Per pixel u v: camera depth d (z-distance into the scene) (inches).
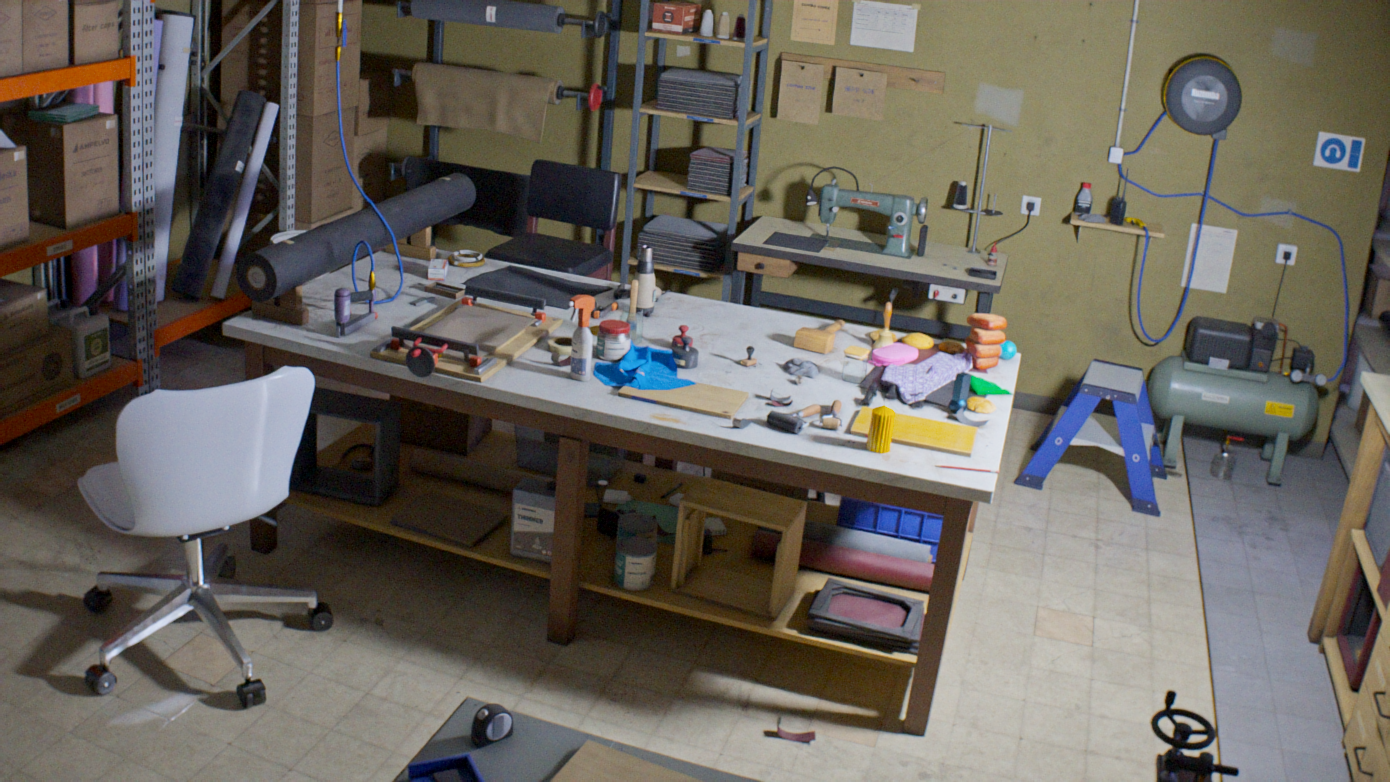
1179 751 61.10
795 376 153.52
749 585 150.96
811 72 232.92
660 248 239.39
